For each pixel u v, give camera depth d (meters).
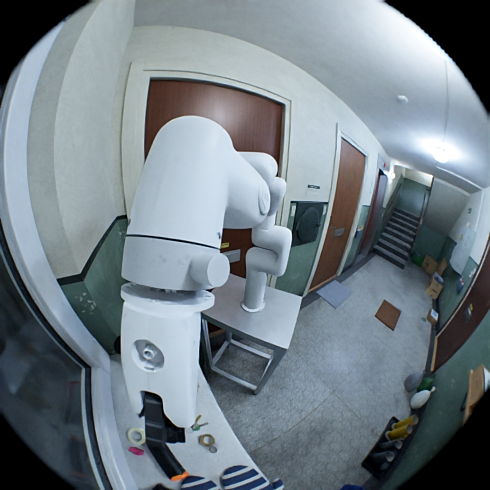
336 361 1.180
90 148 0.311
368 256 3.276
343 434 0.507
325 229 1.630
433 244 2.560
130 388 0.062
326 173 1.296
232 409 0.861
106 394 0.224
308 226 1.407
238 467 0.143
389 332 1.325
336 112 1.027
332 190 1.419
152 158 0.091
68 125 0.155
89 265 0.324
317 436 0.567
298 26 0.239
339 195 1.607
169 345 0.072
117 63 0.256
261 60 0.576
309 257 1.721
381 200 2.587
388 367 0.921
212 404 0.322
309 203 1.326
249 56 0.538
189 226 0.091
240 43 0.459
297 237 1.436
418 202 3.385
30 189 0.127
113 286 0.491
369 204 2.170
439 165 0.923
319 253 1.776
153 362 0.076
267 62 0.595
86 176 0.315
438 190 1.534
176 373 0.070
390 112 0.725
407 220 3.266
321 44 0.337
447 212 1.582
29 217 0.127
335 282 2.348
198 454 0.176
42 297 0.149
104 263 0.444
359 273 2.599
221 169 0.107
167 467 0.108
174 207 0.087
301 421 0.721
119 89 0.386
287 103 0.815
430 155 0.907
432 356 0.702
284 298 0.840
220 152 0.104
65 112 0.123
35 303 0.138
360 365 1.067
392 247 3.100
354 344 1.315
